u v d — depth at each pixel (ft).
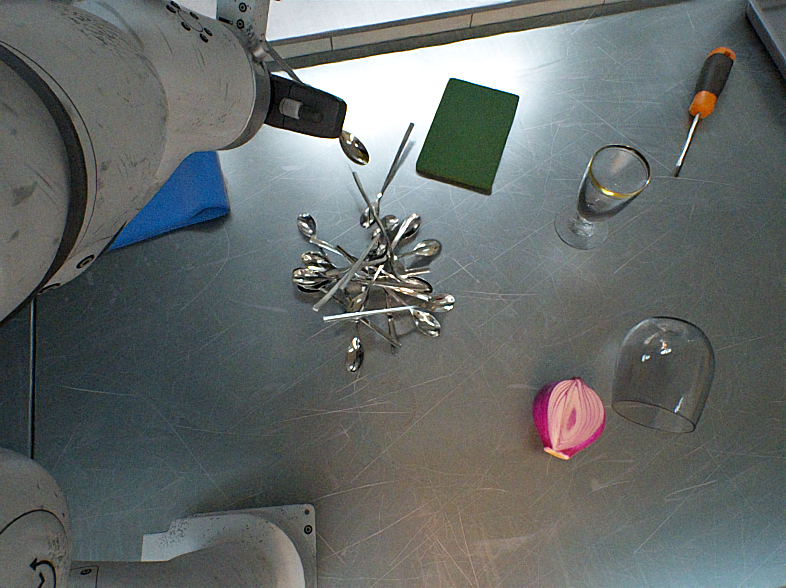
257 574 1.361
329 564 1.772
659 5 2.618
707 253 2.163
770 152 2.328
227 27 1.048
